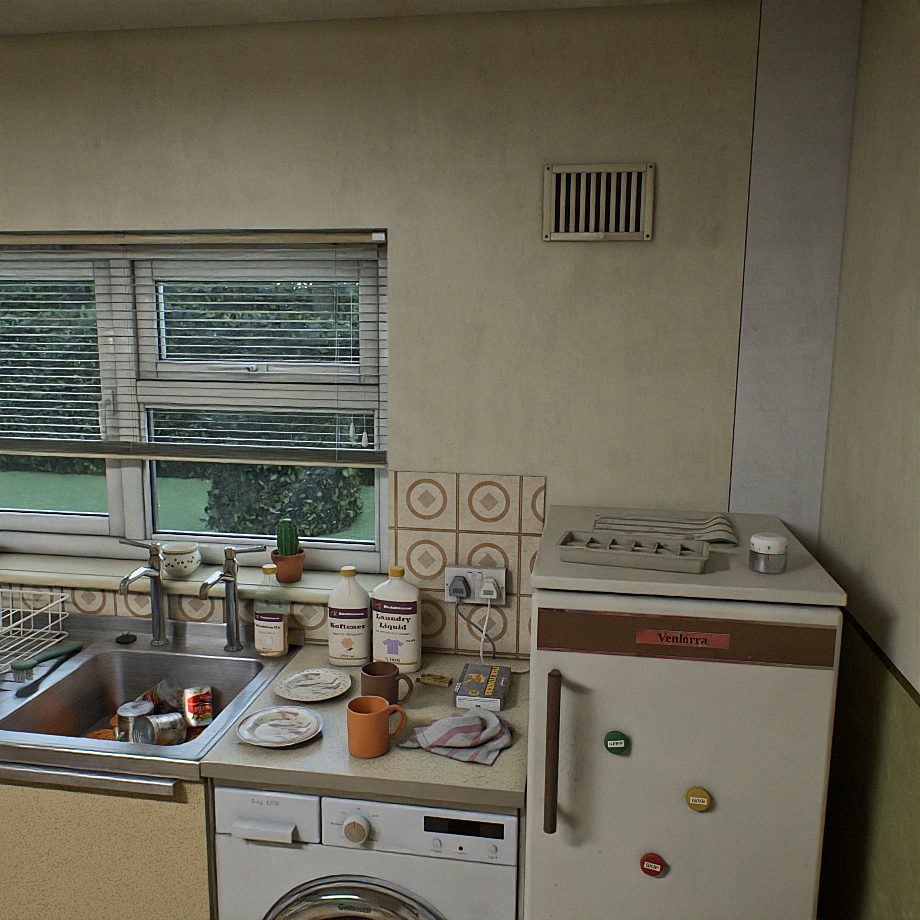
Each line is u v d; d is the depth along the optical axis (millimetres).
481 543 2065
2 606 2312
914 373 1388
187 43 1986
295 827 1638
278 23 1946
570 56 1857
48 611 2206
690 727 1429
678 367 1928
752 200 1845
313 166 1986
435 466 2058
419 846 1602
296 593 2127
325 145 1974
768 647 1385
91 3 1839
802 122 1804
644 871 1472
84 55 2031
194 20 1939
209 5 1845
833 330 1862
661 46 1824
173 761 1614
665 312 1913
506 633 2092
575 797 1483
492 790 1519
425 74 1912
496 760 1618
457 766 1596
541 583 1434
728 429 1933
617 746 1442
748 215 1852
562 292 1942
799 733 1401
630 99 1851
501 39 1874
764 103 1810
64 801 1695
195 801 1646
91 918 1731
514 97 1889
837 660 1374
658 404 1949
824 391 1886
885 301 1541
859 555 1636
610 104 1860
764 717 1406
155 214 2067
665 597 1417
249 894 1685
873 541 1558
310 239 2062
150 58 2006
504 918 1602
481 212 1942
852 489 1695
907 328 1427
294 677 1944
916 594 1346
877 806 1487
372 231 2033
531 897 1528
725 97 1820
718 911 1475
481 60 1888
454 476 2048
